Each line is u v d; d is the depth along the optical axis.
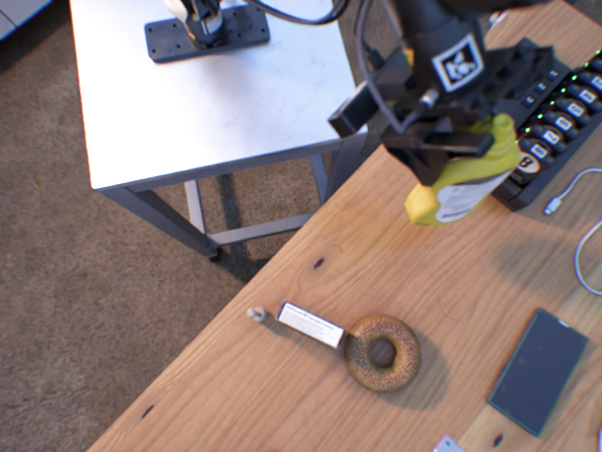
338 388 0.554
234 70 0.649
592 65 0.538
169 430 0.543
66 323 1.316
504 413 0.538
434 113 0.332
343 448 0.537
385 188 0.619
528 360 0.552
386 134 0.370
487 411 0.547
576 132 0.513
